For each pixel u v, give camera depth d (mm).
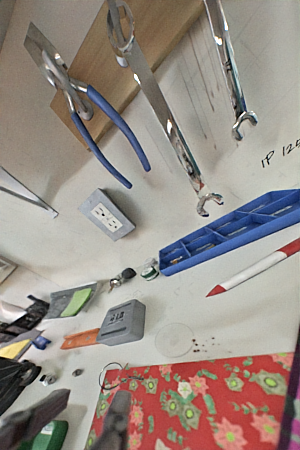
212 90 197
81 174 277
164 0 148
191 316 167
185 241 349
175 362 135
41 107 216
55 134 237
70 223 354
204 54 177
